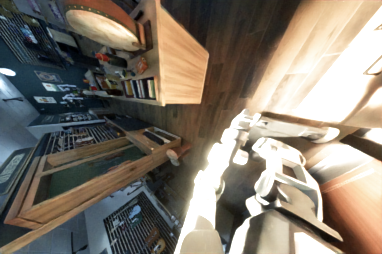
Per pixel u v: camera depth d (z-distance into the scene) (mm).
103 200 3856
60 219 907
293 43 719
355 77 376
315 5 610
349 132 719
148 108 2627
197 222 243
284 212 282
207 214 268
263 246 198
